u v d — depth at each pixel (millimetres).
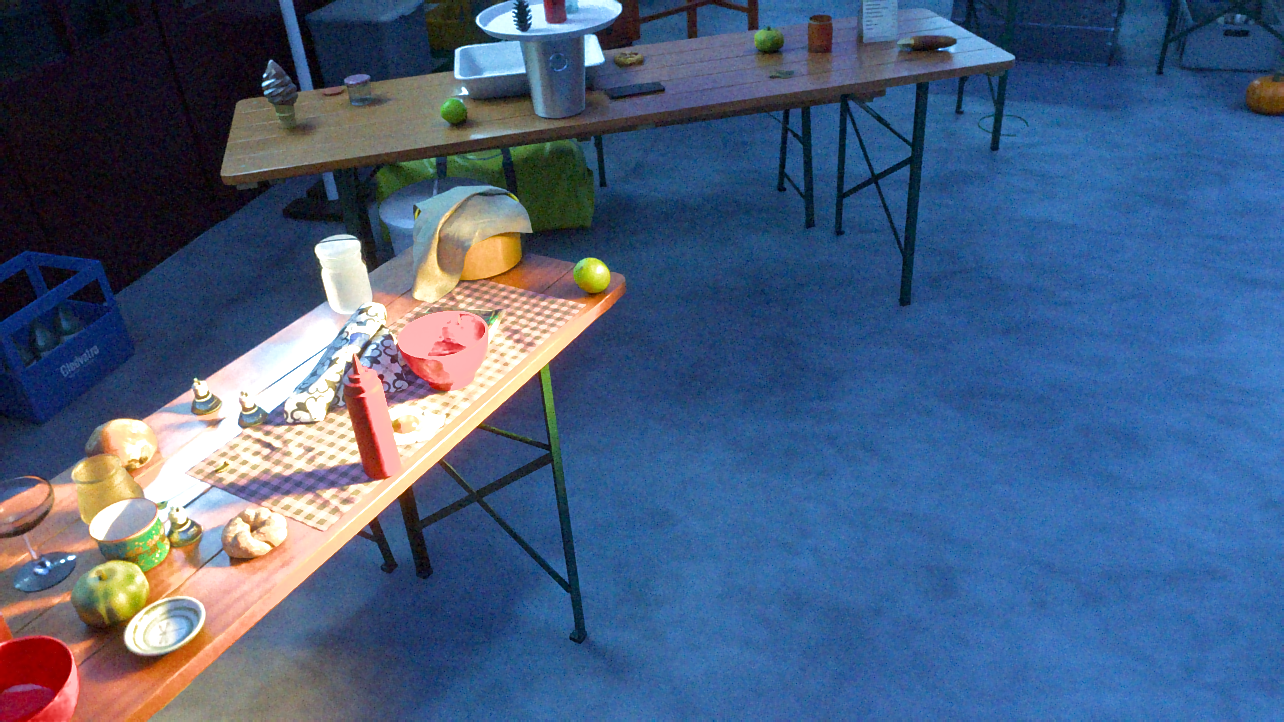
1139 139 4388
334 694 2215
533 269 2110
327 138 2795
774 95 2872
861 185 3565
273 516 1482
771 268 3648
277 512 1531
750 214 4013
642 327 3373
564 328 1913
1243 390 2908
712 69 3081
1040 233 3746
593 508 2658
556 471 2030
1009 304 3357
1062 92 4894
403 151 2698
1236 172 4068
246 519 1485
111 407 3170
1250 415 2814
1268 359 3023
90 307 3356
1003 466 2700
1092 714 2064
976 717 2074
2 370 3289
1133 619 2256
